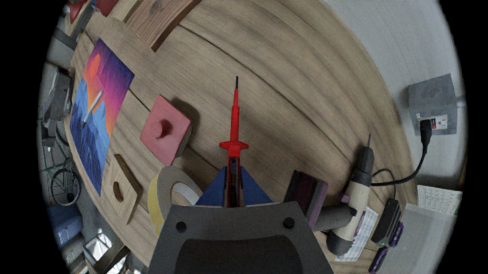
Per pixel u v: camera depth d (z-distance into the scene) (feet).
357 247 0.847
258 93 0.728
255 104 0.724
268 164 0.726
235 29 0.719
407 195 1.012
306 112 0.771
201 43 0.685
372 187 0.880
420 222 0.810
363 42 0.533
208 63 0.690
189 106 0.669
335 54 0.714
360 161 0.729
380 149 0.909
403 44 0.301
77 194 1.963
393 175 0.975
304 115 0.781
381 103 0.672
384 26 0.344
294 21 0.716
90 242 1.491
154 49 0.611
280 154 0.737
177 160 0.650
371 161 0.668
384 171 0.925
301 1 0.559
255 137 0.719
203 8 0.690
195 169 0.665
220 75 0.699
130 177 0.567
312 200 0.507
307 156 0.764
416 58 0.262
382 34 0.388
